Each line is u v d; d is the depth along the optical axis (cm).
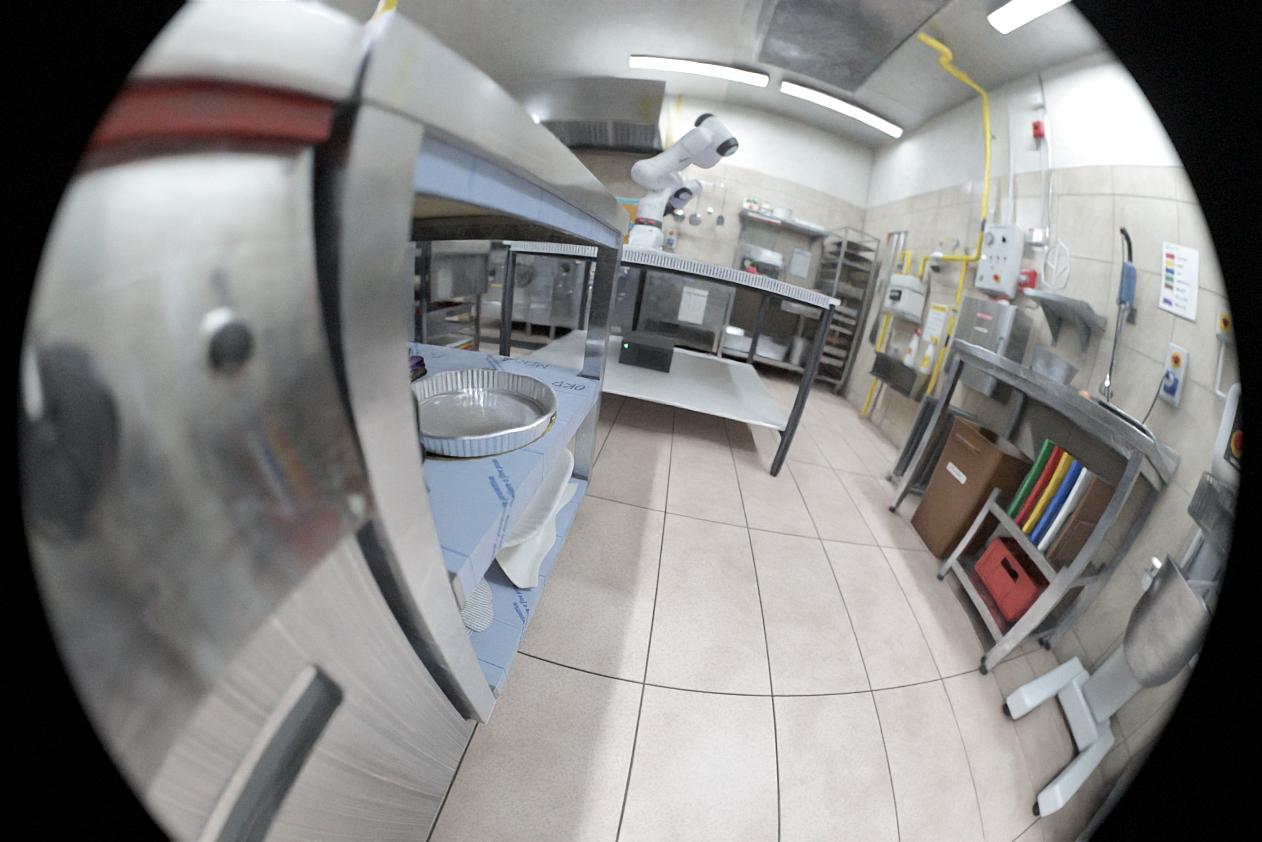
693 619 79.7
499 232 77.9
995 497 75.0
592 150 289.5
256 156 5.4
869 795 32.7
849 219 288.0
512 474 47.0
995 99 60.6
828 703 56.7
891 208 227.3
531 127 22.6
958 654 61.7
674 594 86.6
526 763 42.2
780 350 309.6
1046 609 38.1
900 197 210.4
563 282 288.7
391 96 9.0
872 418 258.4
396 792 18.2
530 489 49.8
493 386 71.9
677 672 65.5
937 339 169.9
